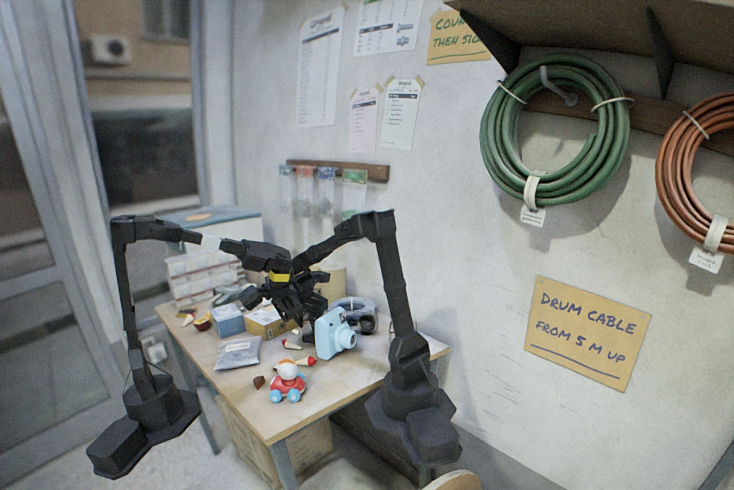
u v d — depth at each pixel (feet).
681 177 1.798
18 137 1.728
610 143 1.846
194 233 1.643
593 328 2.826
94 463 1.508
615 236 2.392
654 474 3.163
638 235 2.306
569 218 2.494
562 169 2.034
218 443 5.023
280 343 3.117
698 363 2.513
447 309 3.531
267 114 3.504
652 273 2.388
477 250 3.032
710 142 1.722
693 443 2.824
